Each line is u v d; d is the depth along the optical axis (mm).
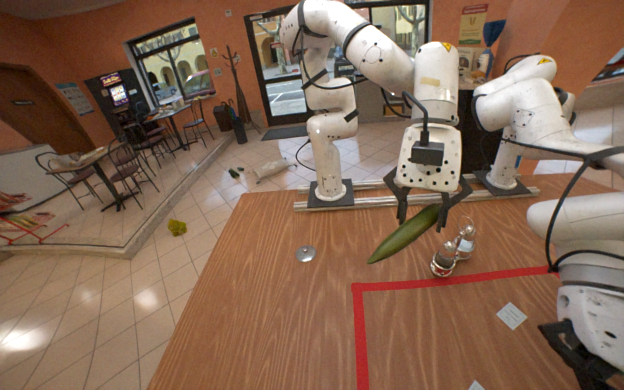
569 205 297
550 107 328
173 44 3832
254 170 2962
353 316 521
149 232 2234
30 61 3578
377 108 3785
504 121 400
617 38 1139
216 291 630
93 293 1662
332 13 434
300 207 865
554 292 454
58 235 2283
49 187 3284
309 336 496
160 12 3362
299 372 430
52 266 2030
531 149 345
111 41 3702
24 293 1777
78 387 1113
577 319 276
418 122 360
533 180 811
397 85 360
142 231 2119
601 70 1233
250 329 526
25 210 3066
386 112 3863
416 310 502
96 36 3668
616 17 1095
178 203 2706
